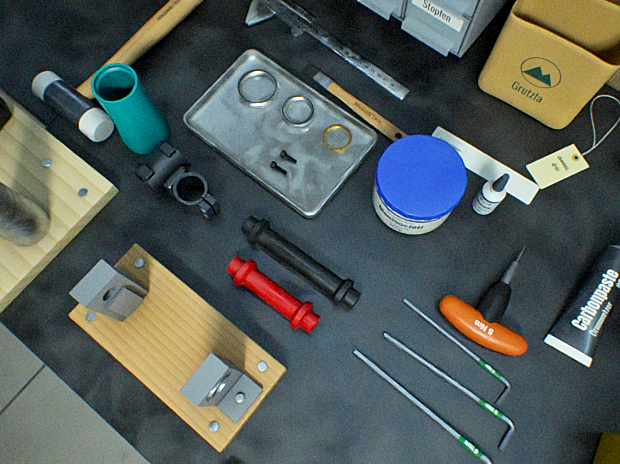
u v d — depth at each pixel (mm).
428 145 553
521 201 601
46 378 1450
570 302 554
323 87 647
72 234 593
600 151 618
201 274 583
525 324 559
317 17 683
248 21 676
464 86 648
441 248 586
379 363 550
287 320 566
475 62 658
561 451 522
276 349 557
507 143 623
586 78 532
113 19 688
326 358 553
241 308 571
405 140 555
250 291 576
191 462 525
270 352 556
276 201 607
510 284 573
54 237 581
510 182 608
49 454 1392
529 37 534
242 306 571
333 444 528
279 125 633
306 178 612
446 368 547
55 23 688
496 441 525
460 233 591
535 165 613
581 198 601
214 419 514
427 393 540
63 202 593
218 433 510
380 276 578
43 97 625
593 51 583
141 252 567
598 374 543
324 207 604
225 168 621
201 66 664
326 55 665
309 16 675
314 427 533
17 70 668
